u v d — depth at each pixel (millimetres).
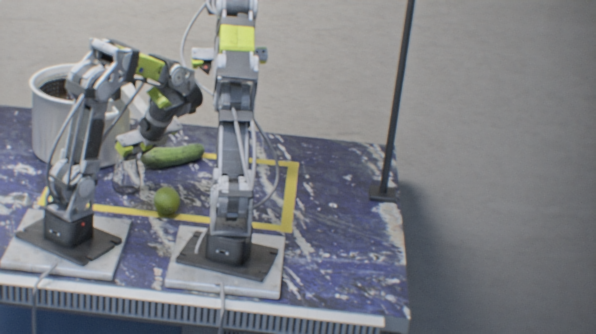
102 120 2200
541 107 2844
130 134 2393
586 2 2715
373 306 2184
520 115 2858
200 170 2654
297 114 2915
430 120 2888
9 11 2866
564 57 2781
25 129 2790
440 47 2800
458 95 2851
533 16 2743
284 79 2877
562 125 2859
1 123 2812
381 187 2581
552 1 2722
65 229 2232
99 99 2162
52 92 2711
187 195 2539
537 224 2988
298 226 2446
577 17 2733
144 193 2534
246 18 2293
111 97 2201
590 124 2851
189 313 2168
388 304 2194
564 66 2791
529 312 3109
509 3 2734
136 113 2411
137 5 2827
